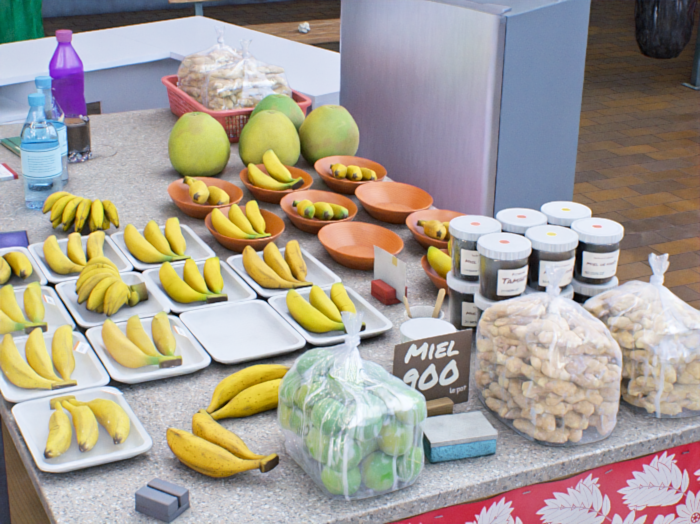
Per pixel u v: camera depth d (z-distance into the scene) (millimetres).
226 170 2898
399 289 2202
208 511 1605
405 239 2512
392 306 2208
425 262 2315
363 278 2322
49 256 2302
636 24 6927
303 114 3015
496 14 3137
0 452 2427
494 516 1723
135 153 3005
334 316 2096
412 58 3299
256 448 1751
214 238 2496
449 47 3226
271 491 1651
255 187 2666
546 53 3389
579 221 2092
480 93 3224
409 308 1995
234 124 3073
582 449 1766
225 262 2381
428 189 3396
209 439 1707
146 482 1665
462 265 2065
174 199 2590
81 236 2492
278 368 1882
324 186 2806
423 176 3392
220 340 2059
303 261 2299
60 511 1598
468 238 2039
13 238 2448
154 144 3075
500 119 3278
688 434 1833
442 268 2259
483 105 3231
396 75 3347
